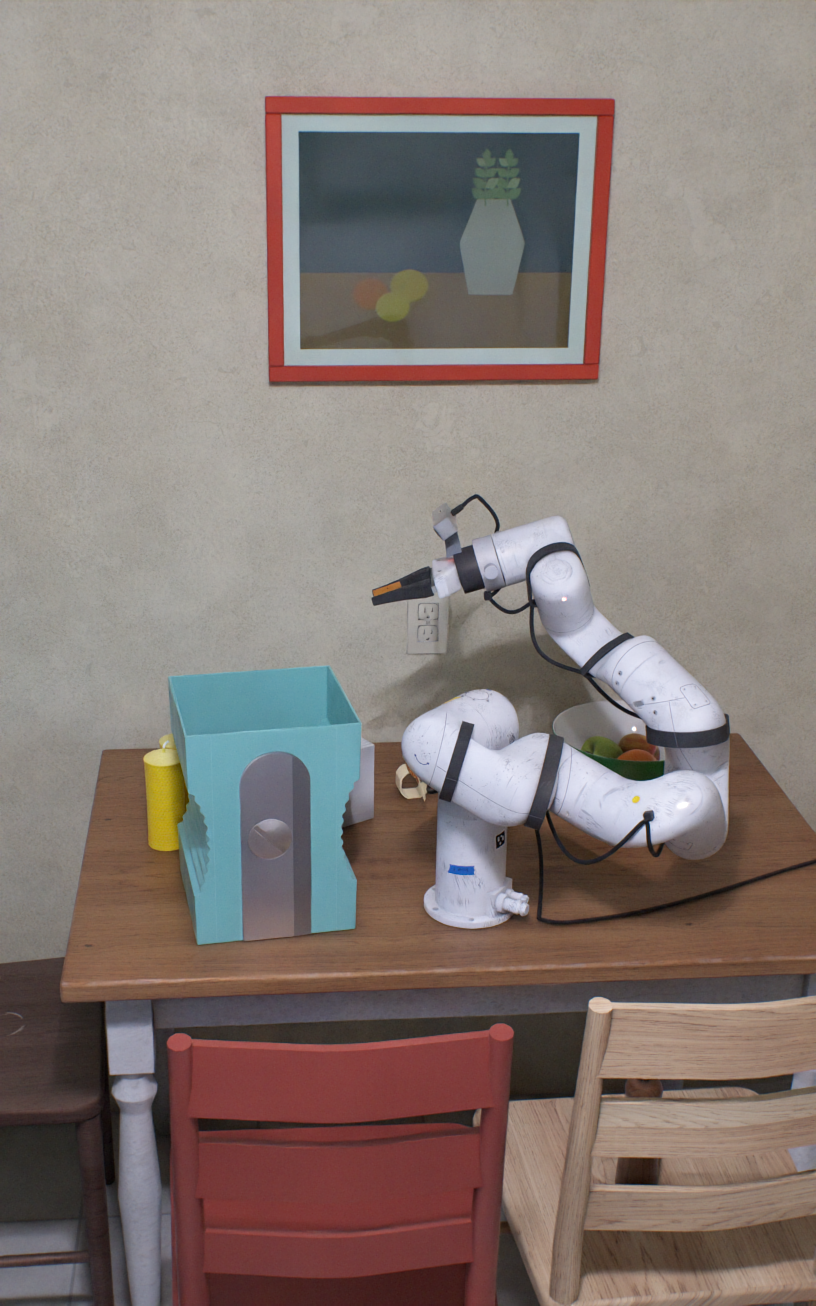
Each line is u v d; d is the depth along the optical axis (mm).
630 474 2608
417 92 2367
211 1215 2042
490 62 2361
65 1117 2250
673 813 1903
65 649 2634
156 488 2550
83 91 2328
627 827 1931
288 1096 1641
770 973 2080
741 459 2614
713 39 2375
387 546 2617
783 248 2496
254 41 2323
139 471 2537
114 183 2377
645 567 2668
